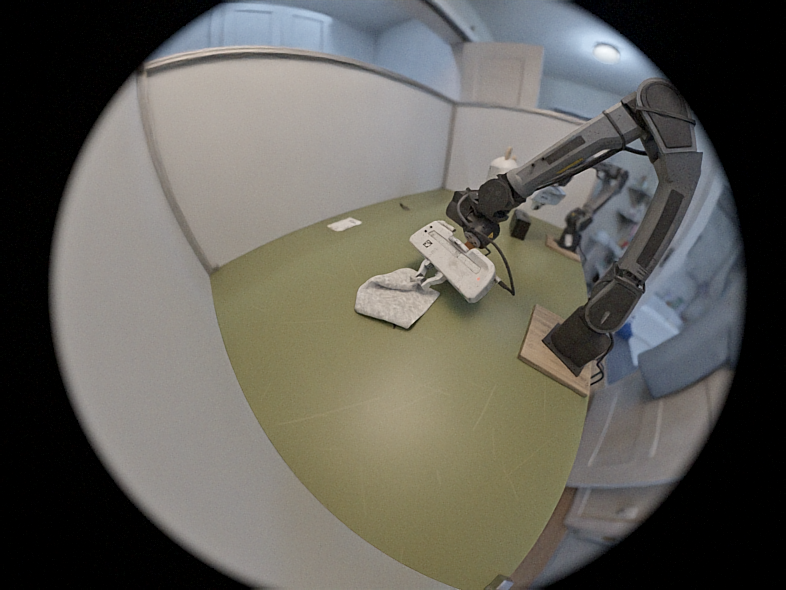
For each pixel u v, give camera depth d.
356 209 0.760
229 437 0.102
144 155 0.108
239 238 0.452
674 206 0.058
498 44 0.395
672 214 0.063
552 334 0.277
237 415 0.144
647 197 0.793
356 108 0.473
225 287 0.370
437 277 0.334
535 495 0.105
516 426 0.185
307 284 0.389
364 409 0.212
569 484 0.352
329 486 0.131
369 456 0.165
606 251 1.347
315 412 0.201
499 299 0.374
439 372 0.255
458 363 0.266
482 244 0.323
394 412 0.210
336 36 0.550
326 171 0.561
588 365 0.228
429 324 0.322
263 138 0.344
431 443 0.179
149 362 0.066
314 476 0.137
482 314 0.342
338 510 0.108
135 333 0.063
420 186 1.011
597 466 0.311
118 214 0.061
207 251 0.384
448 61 0.648
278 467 0.124
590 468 0.334
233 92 0.198
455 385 0.239
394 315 0.305
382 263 0.455
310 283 0.392
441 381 0.245
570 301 0.374
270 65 0.203
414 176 0.923
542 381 0.232
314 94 0.349
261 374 0.230
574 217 0.504
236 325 0.291
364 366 0.260
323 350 0.275
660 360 0.293
